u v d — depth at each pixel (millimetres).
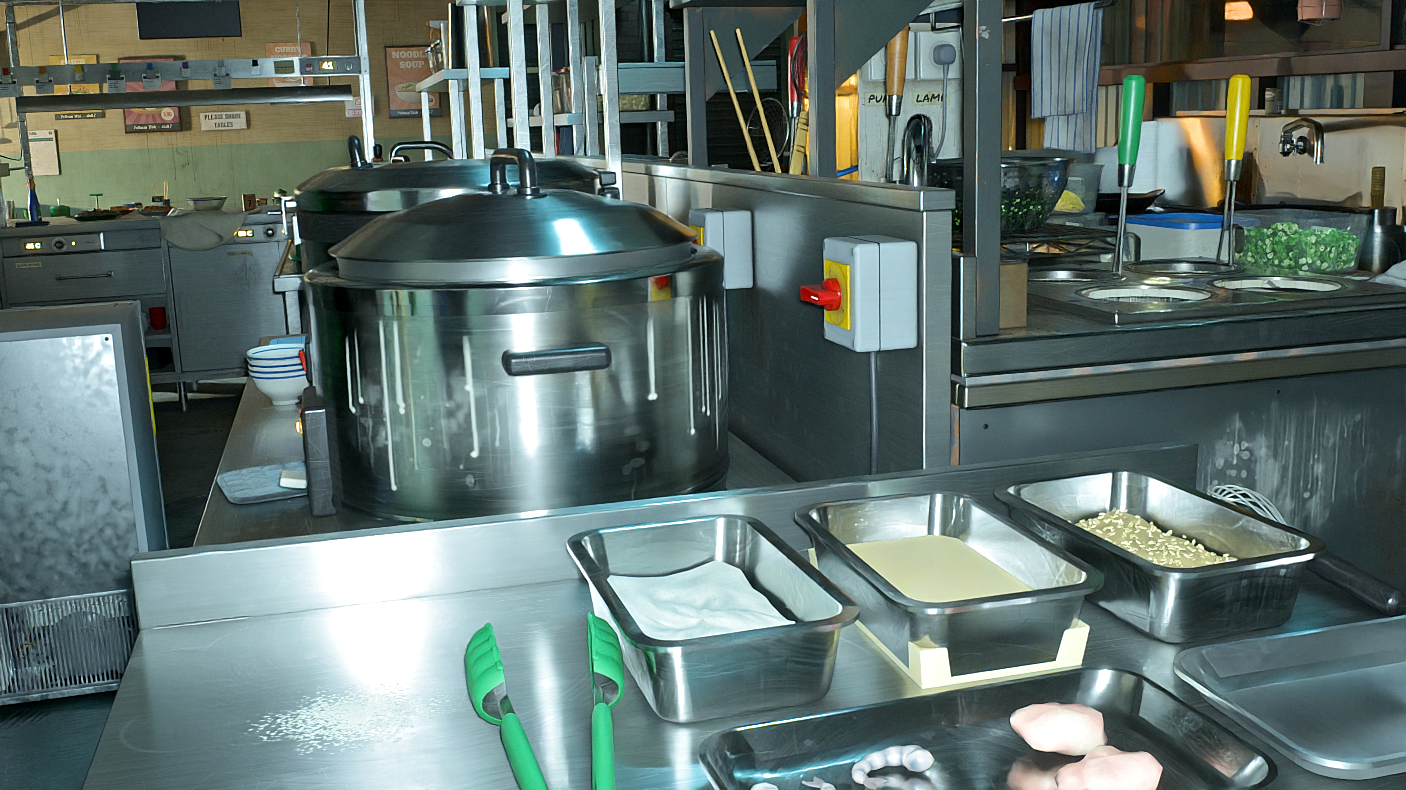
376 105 9138
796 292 1599
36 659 2879
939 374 1270
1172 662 936
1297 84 4925
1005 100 6821
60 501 2837
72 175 8682
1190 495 1121
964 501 1125
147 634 1048
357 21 6453
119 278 5798
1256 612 973
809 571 960
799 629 852
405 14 9074
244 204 6108
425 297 1224
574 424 1258
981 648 911
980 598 895
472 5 2879
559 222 1288
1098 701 861
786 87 9925
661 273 1284
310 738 858
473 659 867
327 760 829
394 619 1068
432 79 4077
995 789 766
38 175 8619
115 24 8578
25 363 2763
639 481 1302
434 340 1233
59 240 5666
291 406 2164
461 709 899
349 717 888
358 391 1286
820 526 1065
